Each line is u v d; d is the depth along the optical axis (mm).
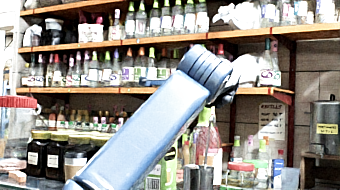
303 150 2528
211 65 704
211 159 1055
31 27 3460
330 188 2402
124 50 3255
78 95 3584
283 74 2618
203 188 960
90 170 574
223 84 720
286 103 2595
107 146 599
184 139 2644
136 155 598
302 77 2553
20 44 3454
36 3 3405
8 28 4293
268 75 2271
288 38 2503
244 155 2733
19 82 3450
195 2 2921
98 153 592
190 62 707
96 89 2931
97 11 3298
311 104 2296
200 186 959
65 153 1320
